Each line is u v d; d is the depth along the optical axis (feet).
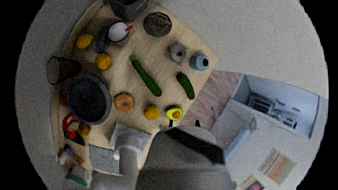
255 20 0.474
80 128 0.913
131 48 1.081
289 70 0.515
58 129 0.825
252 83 6.559
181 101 1.545
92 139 1.171
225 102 6.460
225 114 6.230
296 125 3.482
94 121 0.895
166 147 0.233
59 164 0.541
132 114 1.326
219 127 5.490
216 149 0.165
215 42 1.262
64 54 0.599
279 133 2.461
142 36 1.081
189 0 0.729
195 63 1.209
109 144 1.251
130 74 1.173
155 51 1.199
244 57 1.092
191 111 5.512
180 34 1.236
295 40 0.225
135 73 1.192
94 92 0.952
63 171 0.723
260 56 0.818
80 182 0.845
